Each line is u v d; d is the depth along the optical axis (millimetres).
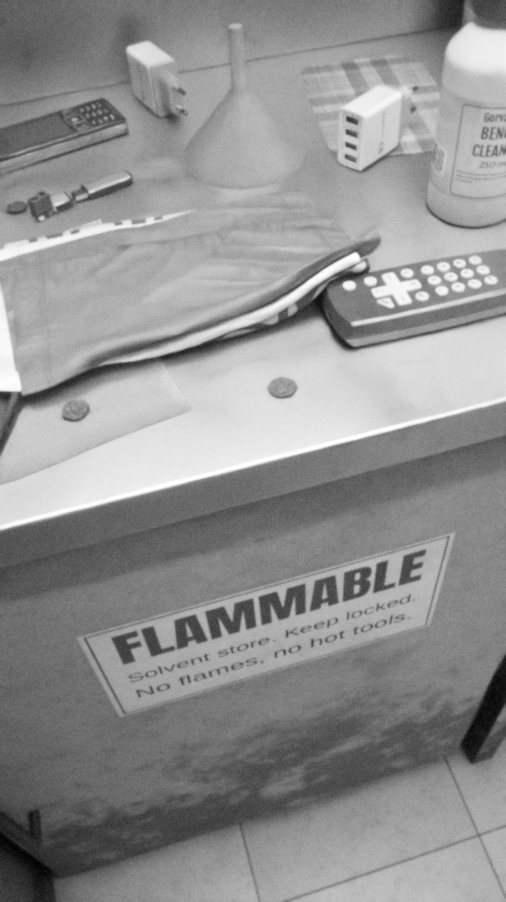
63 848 901
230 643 612
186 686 650
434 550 591
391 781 1118
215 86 705
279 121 588
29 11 652
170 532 474
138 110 681
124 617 535
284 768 904
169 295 479
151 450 412
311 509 499
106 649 562
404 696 831
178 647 592
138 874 1054
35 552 404
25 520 386
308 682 722
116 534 413
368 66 713
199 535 485
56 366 429
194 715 704
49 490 397
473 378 434
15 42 667
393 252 518
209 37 711
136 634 558
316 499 492
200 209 548
